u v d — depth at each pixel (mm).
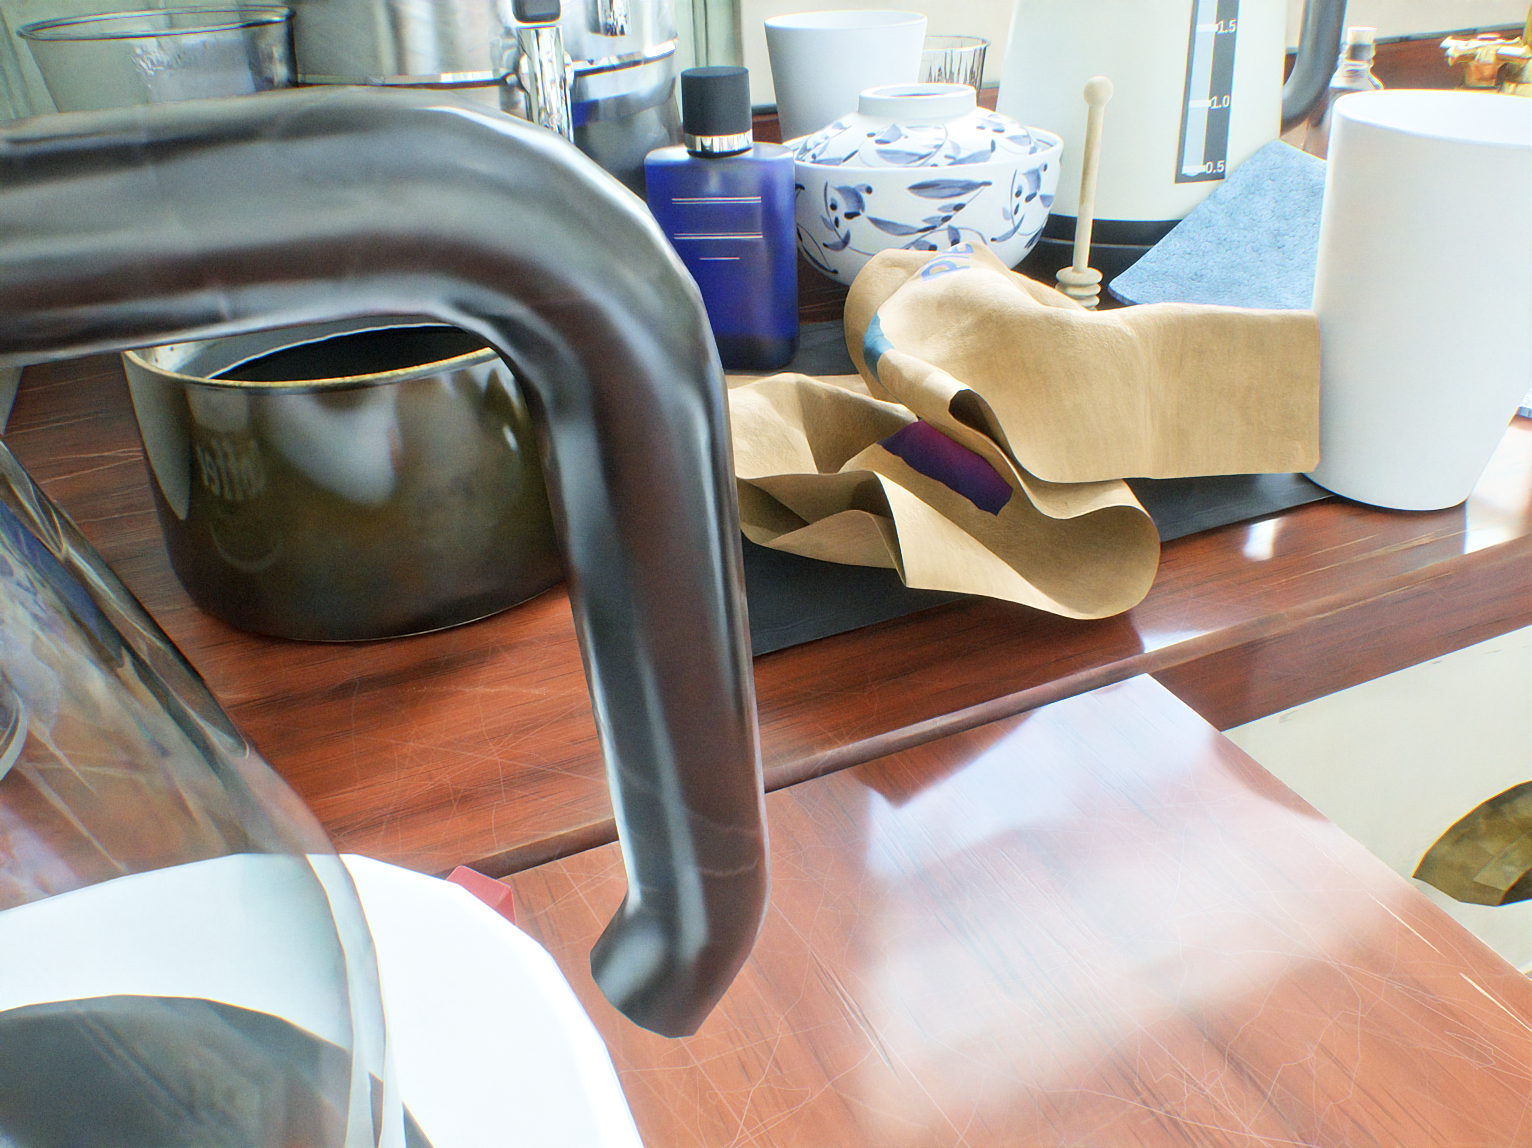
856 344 477
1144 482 424
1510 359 363
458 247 86
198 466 331
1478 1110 212
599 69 514
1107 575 358
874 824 280
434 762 305
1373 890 257
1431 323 360
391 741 313
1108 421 355
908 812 283
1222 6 567
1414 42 1037
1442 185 338
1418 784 460
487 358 330
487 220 86
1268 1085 218
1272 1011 231
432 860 275
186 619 369
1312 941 246
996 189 531
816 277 654
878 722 313
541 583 367
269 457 322
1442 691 436
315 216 81
